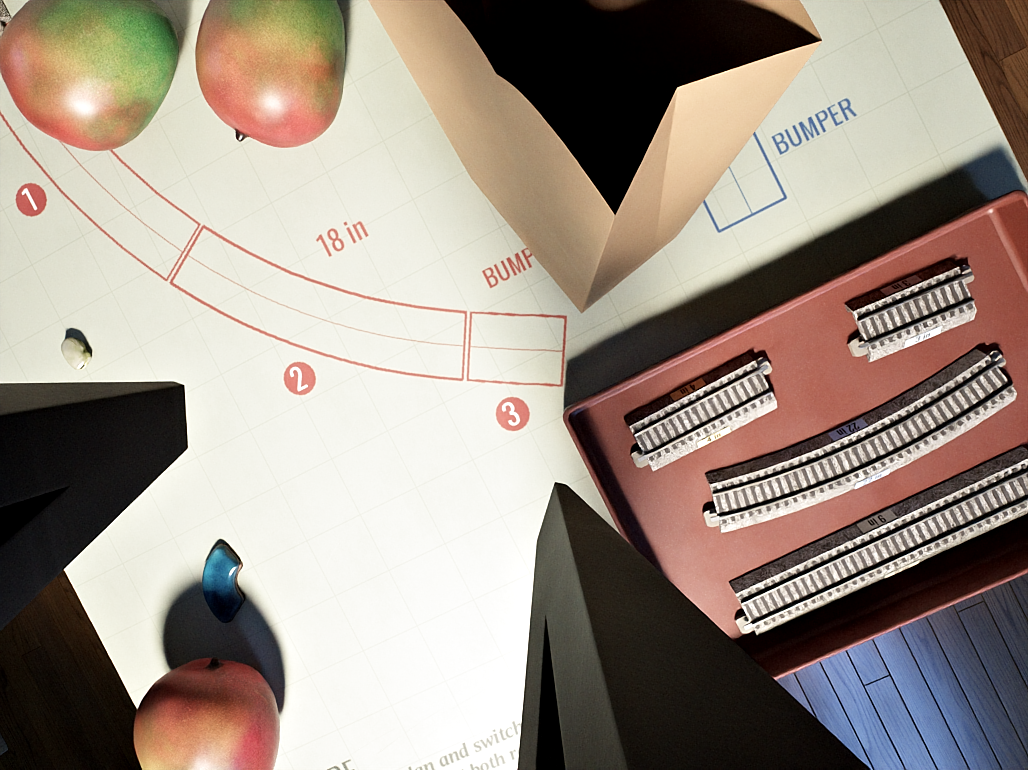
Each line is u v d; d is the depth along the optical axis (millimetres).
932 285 453
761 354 474
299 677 524
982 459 466
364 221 497
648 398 483
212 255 509
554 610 62
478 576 507
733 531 484
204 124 503
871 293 463
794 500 469
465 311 495
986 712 1308
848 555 466
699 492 484
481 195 488
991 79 1234
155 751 448
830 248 469
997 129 455
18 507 65
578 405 457
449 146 488
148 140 507
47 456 63
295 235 502
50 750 1490
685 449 476
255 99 422
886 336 455
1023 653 1295
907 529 464
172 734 447
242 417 515
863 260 468
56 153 514
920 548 462
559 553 65
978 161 457
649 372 451
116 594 533
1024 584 1287
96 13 427
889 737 1329
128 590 532
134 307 517
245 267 507
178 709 452
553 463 496
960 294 452
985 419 464
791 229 471
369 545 513
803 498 469
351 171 495
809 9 461
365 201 496
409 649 515
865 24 458
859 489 474
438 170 490
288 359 509
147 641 534
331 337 505
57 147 514
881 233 466
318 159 497
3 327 527
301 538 517
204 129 503
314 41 426
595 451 489
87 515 72
